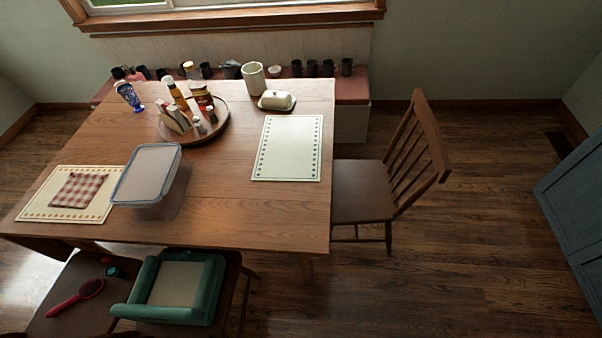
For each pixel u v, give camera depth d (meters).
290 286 1.568
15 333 1.077
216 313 1.099
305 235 0.949
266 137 1.253
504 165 1.945
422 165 2.007
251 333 1.441
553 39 1.834
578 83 2.037
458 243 1.635
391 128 2.263
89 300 1.175
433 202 1.815
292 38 1.980
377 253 1.641
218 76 2.151
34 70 2.477
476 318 1.394
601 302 1.245
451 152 2.057
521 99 2.222
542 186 1.607
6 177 2.305
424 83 2.199
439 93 2.261
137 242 0.998
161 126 1.312
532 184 1.833
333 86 1.451
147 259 1.093
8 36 2.218
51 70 2.458
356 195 1.379
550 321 1.359
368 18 1.827
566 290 1.435
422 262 1.586
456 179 1.909
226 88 1.525
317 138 1.221
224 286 1.161
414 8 1.762
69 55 2.310
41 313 1.159
